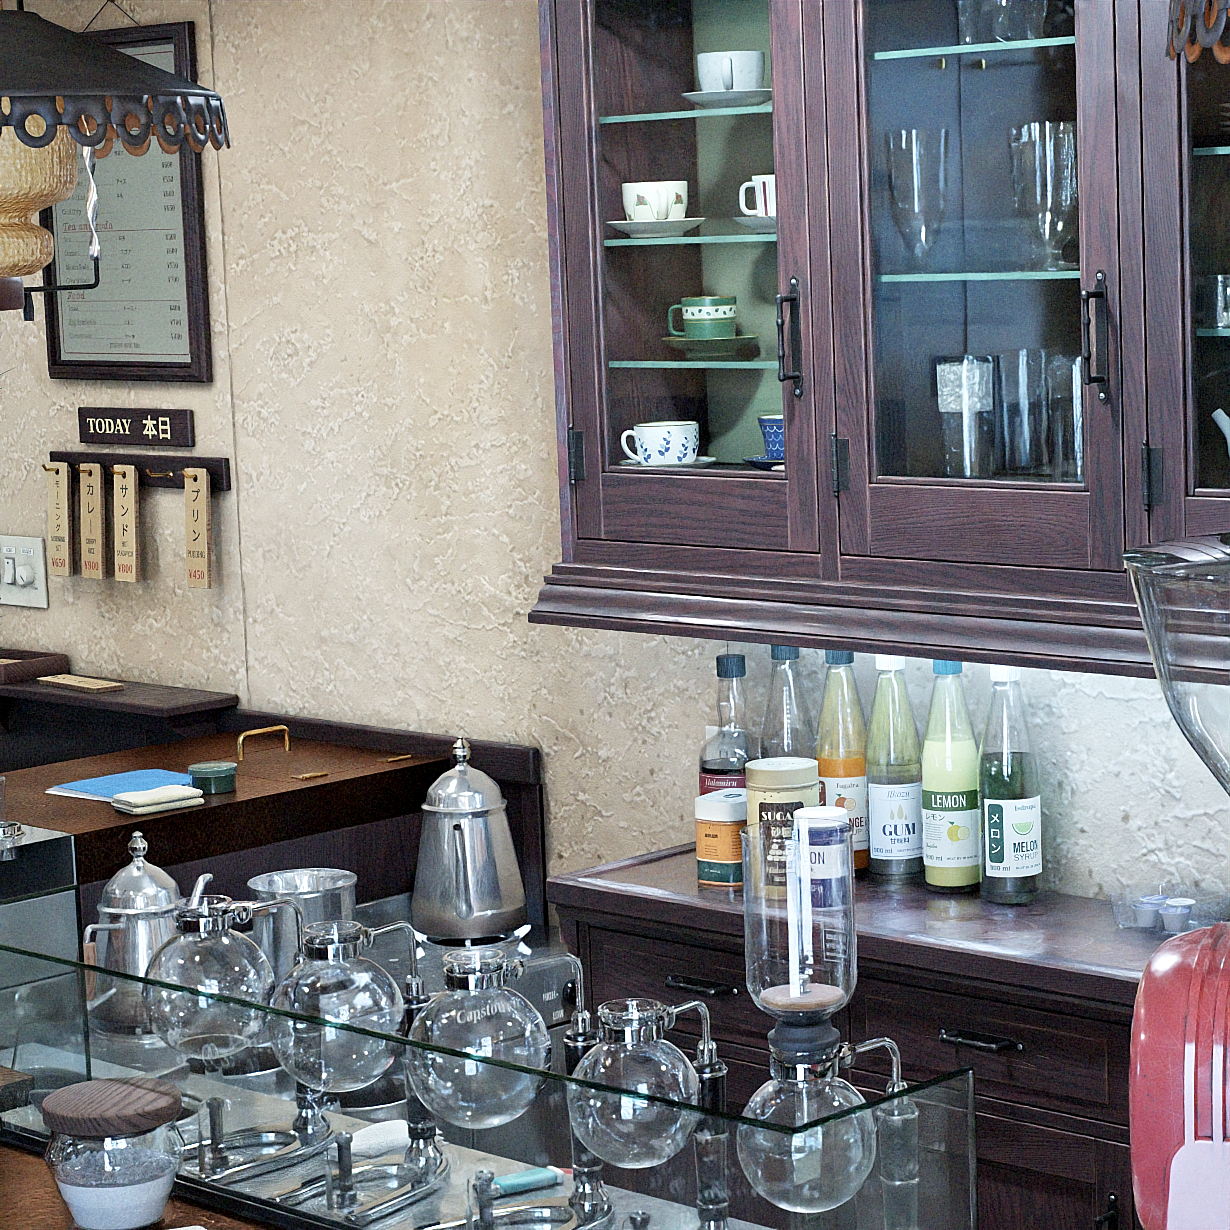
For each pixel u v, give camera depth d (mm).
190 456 5009
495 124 4444
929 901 3878
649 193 3954
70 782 4563
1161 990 1712
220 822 4340
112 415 5135
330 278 4734
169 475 5039
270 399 4867
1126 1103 3510
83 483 5177
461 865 4335
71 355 5192
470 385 4545
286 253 4803
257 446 4907
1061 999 3531
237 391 4924
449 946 4410
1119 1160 3526
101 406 5173
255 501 4923
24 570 5343
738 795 4047
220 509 4984
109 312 5104
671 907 3938
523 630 4528
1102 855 3849
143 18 4972
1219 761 3710
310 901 4138
